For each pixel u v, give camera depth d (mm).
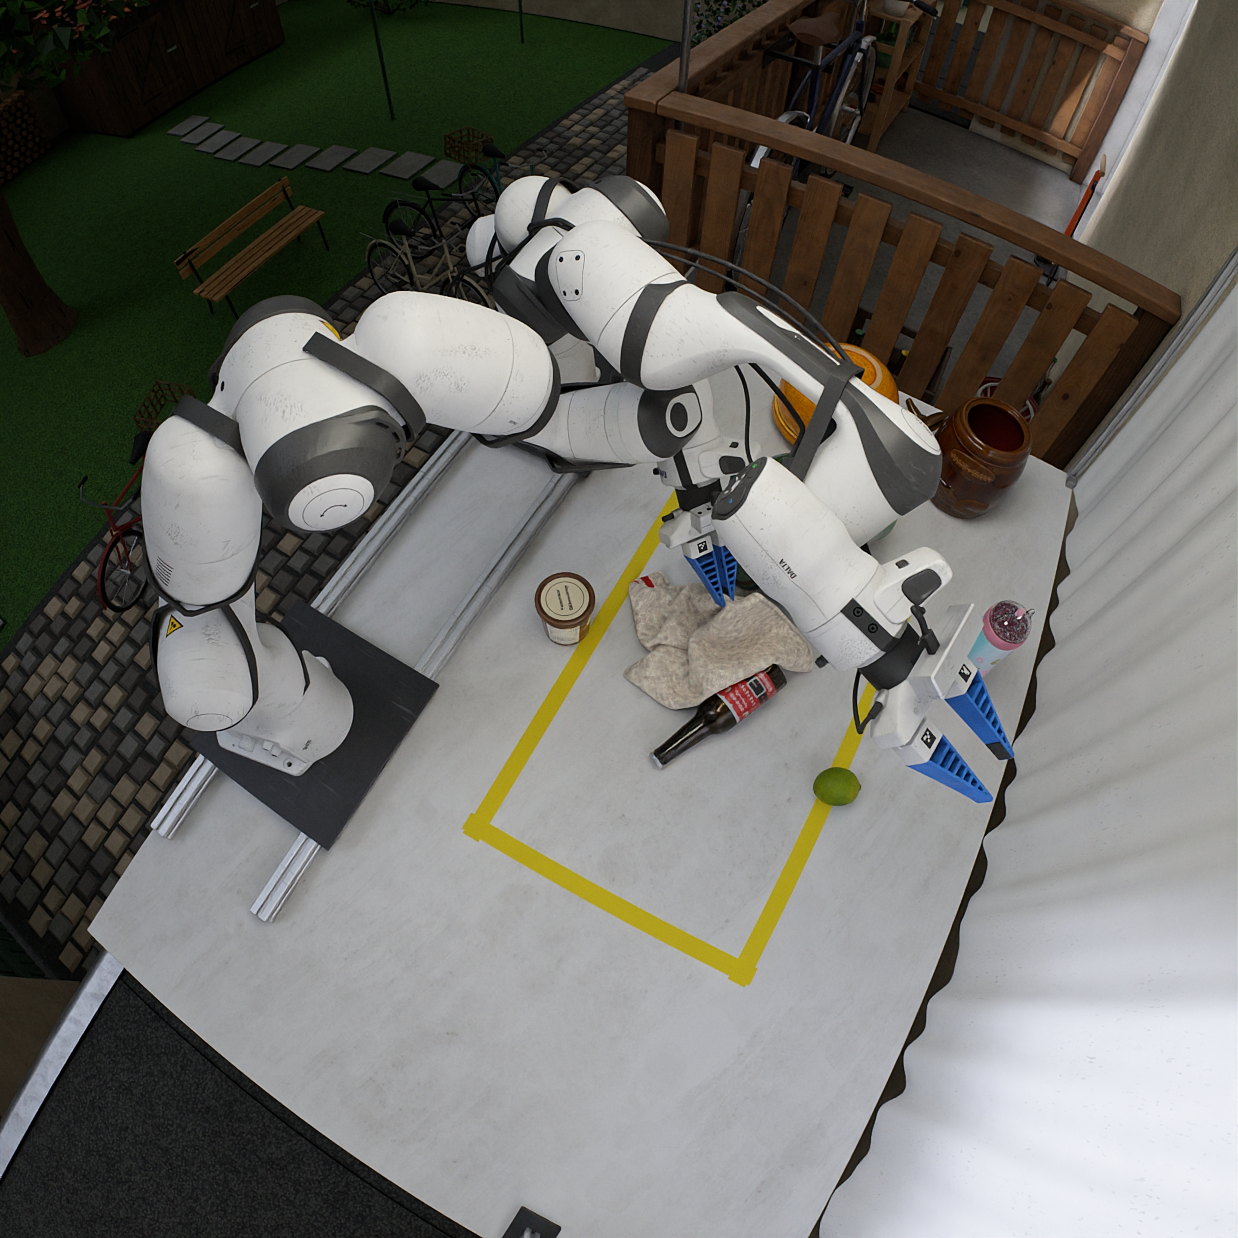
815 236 1769
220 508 539
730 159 1704
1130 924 577
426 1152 795
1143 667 764
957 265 1614
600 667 1126
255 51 10673
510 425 627
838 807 1028
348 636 1102
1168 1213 311
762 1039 876
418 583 1189
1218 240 1231
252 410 502
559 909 957
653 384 668
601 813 1022
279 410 493
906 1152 700
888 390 1219
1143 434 1081
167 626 684
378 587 1184
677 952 932
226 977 888
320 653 1087
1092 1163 431
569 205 730
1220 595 662
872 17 3293
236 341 534
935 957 923
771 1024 886
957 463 1159
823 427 598
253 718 896
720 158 1715
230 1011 866
